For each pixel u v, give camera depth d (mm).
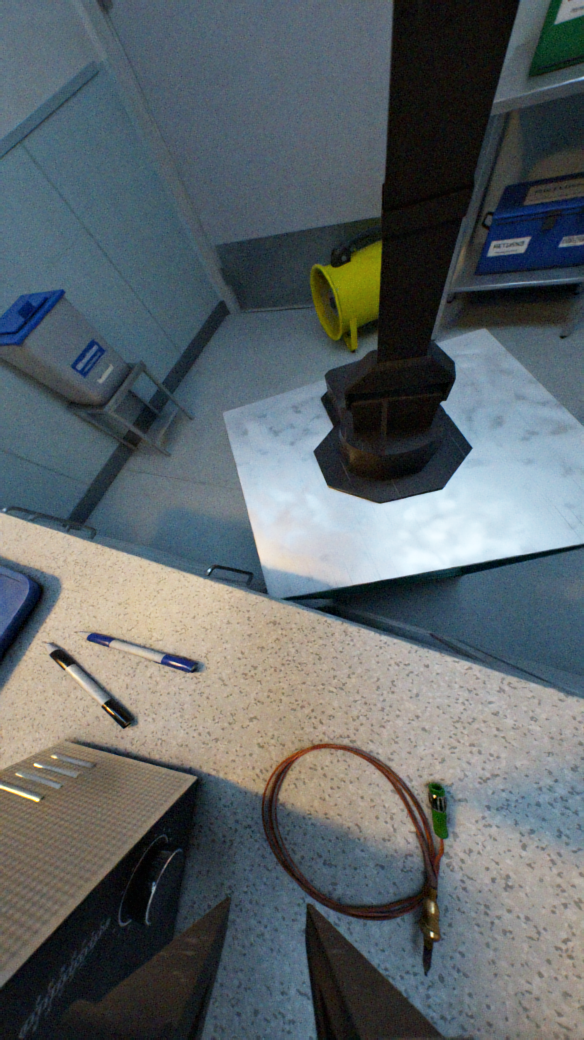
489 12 96
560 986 139
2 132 898
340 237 1349
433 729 186
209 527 1354
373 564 372
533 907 150
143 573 291
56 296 950
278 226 1375
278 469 466
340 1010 67
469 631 936
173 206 1412
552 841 156
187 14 894
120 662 262
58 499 1425
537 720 175
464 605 967
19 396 1157
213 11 877
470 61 105
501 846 160
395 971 154
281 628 235
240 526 1311
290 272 1567
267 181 1227
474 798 170
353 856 175
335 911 167
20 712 270
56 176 1032
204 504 1412
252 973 168
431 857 164
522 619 911
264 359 1685
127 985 66
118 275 1311
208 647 245
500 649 898
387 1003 66
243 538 1284
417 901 159
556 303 1302
